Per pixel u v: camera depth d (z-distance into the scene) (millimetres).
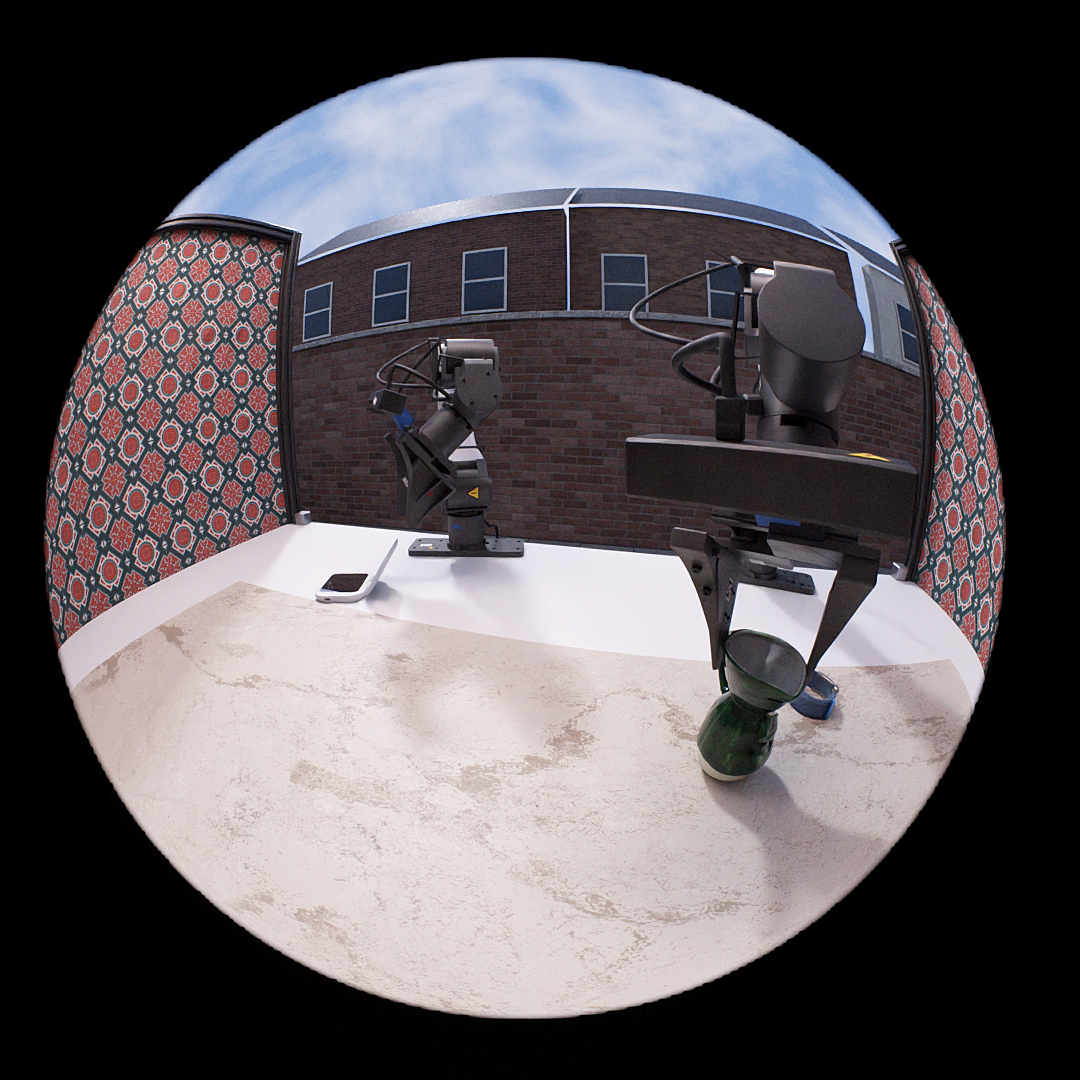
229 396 662
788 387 168
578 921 151
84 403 298
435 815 227
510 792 250
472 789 251
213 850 146
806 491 124
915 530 523
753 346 230
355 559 675
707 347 151
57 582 264
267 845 173
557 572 633
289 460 836
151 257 312
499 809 235
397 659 402
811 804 199
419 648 424
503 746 294
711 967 90
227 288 568
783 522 171
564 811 233
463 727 313
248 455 743
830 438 186
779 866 157
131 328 363
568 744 295
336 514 4151
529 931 145
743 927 118
